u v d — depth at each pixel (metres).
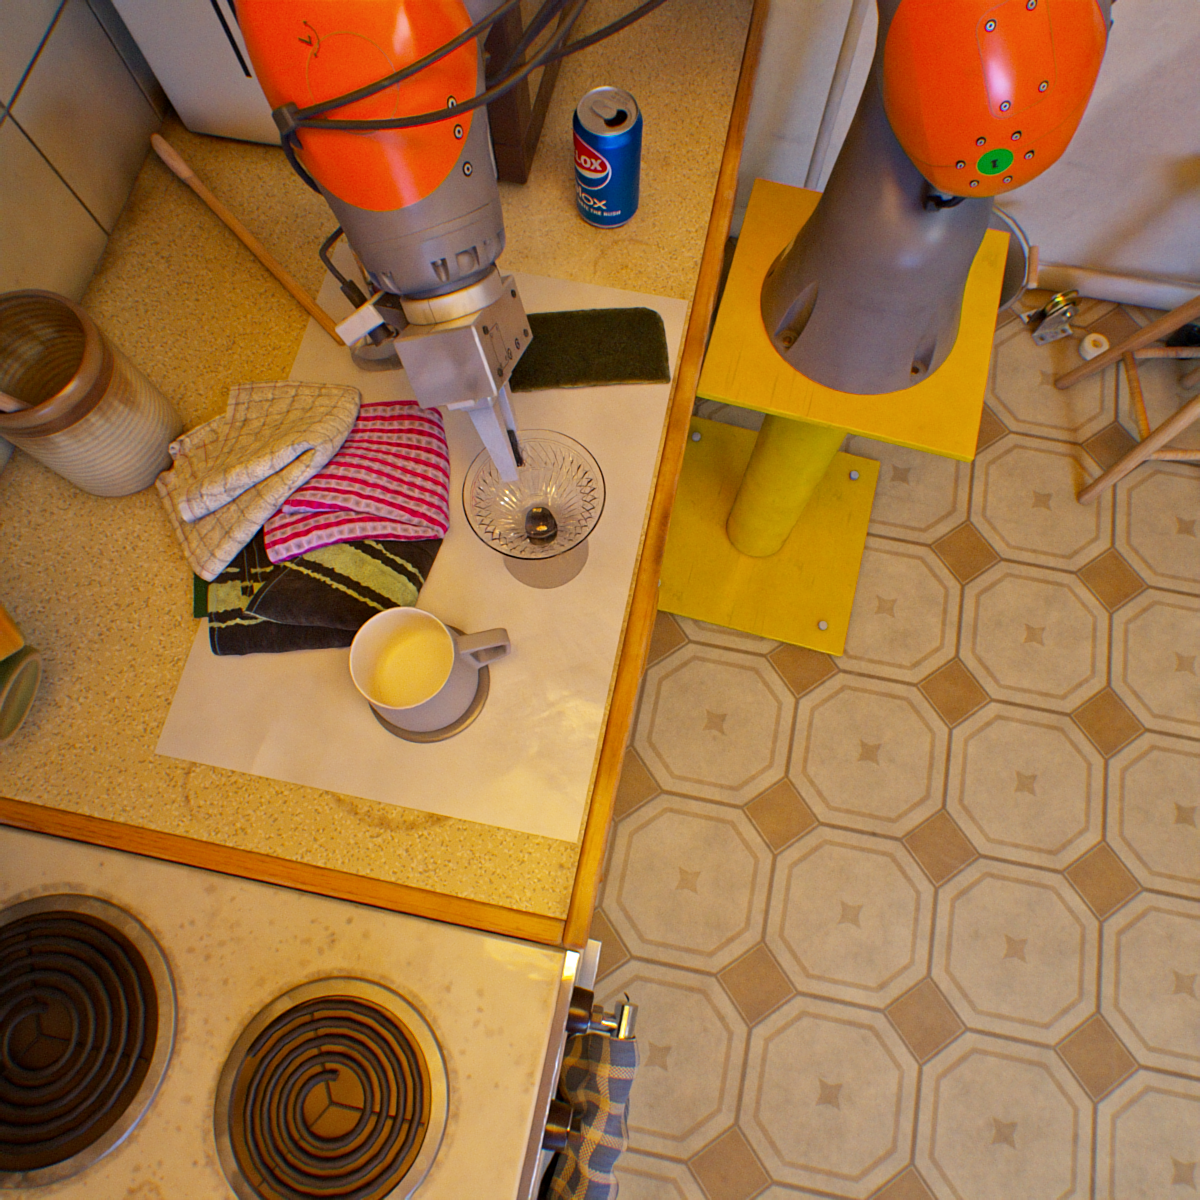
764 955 1.487
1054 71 0.576
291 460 0.679
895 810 1.559
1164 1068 1.432
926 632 1.659
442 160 0.486
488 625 0.724
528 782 0.686
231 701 0.706
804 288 0.918
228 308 0.820
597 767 0.690
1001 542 1.714
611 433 0.778
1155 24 1.317
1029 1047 1.442
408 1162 0.619
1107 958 1.483
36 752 0.695
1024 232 1.627
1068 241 1.761
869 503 1.727
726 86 0.900
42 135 0.737
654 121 0.886
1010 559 1.703
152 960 0.657
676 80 0.903
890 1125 1.409
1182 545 1.711
